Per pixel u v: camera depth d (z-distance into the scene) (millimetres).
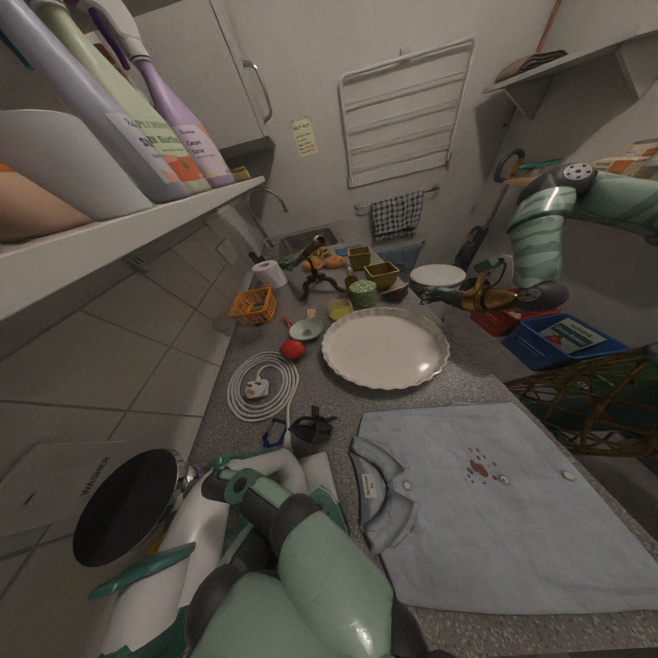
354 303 556
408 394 345
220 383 450
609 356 377
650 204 224
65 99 154
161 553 107
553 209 236
